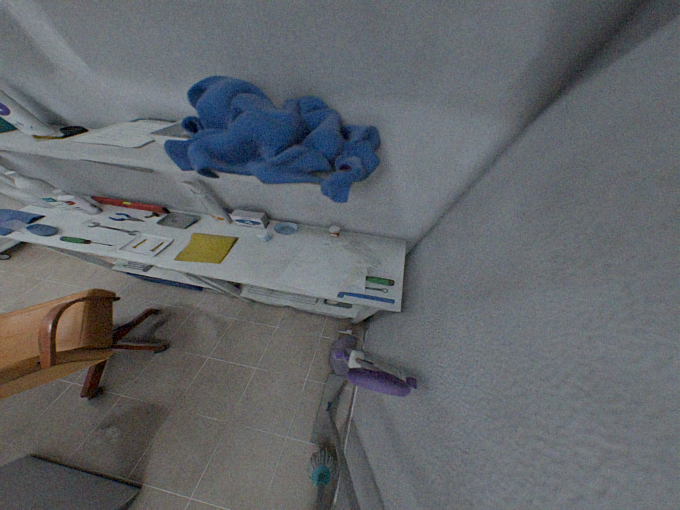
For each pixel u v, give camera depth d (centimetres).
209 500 86.1
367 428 73.3
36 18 37.9
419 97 37.9
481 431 27.8
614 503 15.1
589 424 17.7
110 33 37.9
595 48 28.6
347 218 78.4
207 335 131.5
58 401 105.9
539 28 28.0
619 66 25.0
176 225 91.0
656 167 18.7
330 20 31.0
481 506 24.6
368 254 78.5
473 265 41.6
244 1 30.9
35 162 83.8
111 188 91.8
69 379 112.5
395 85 36.9
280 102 43.5
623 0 24.8
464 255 46.1
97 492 80.9
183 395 109.9
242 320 139.3
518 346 26.4
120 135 43.7
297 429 102.6
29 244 176.4
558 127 31.3
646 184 19.0
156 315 139.0
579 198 24.7
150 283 155.6
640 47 23.3
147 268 131.0
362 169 30.3
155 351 119.7
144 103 49.8
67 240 79.2
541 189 30.7
